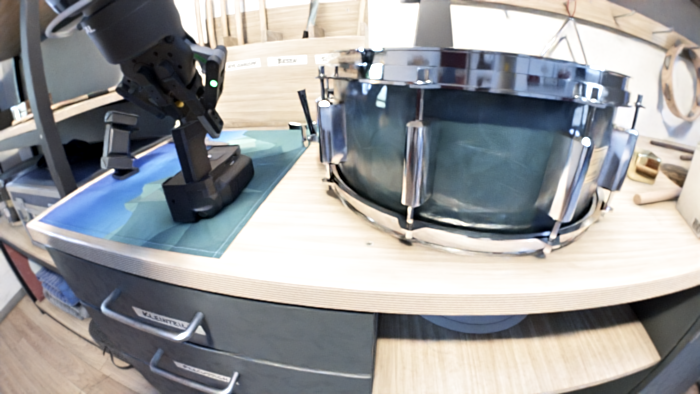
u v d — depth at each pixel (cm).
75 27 15.4
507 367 37.0
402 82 18.2
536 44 59.9
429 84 16.9
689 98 53.1
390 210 25.6
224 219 28.4
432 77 17.4
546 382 33.1
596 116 17.1
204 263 22.1
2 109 86.4
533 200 19.9
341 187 28.9
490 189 20.1
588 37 55.7
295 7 62.7
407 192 20.3
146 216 28.9
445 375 37.4
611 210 22.6
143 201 32.3
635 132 18.6
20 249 61.6
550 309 18.8
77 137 92.0
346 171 30.3
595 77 14.8
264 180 37.1
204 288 22.5
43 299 95.1
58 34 13.6
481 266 21.1
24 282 86.4
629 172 34.8
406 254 23.0
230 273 21.2
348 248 24.0
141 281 25.3
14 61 72.4
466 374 37.1
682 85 52.2
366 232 26.0
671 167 38.0
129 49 15.6
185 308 26.1
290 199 32.2
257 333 26.0
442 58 16.9
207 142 52.8
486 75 15.8
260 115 64.6
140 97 22.6
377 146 24.0
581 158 15.4
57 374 69.3
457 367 38.4
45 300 95.0
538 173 18.8
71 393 64.7
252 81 60.9
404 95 20.2
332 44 55.2
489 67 15.9
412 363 39.8
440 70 16.9
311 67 58.0
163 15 16.2
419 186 19.8
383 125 22.6
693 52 41.9
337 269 21.6
